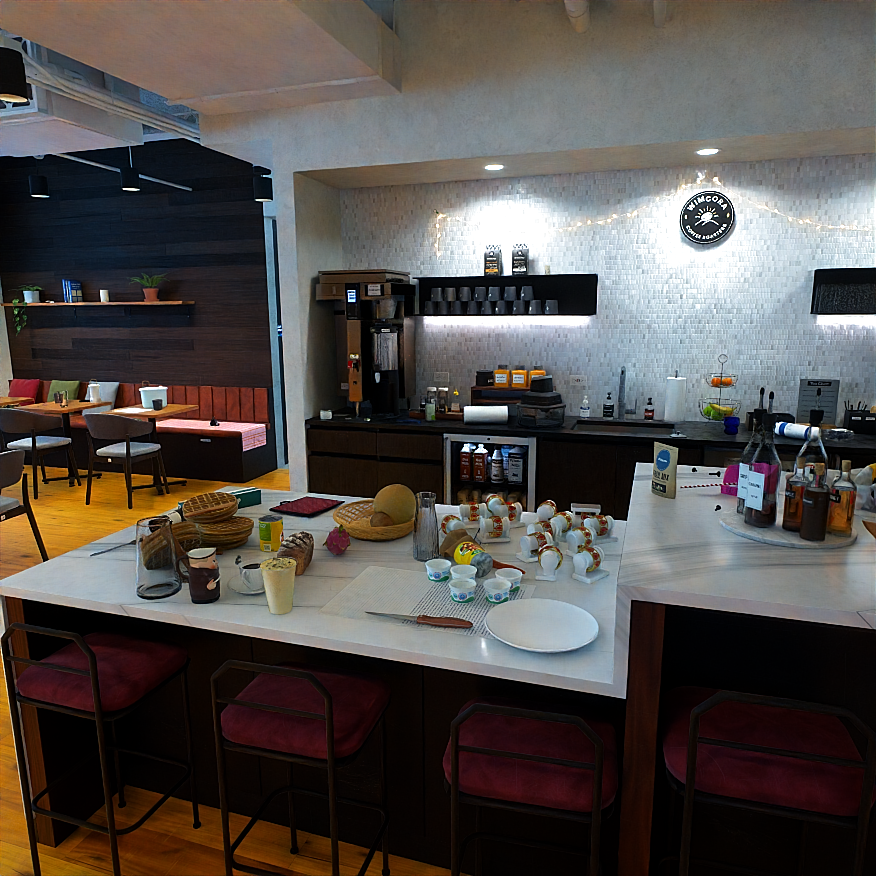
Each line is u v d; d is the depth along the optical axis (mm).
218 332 6836
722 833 1686
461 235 4716
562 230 4498
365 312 4593
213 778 2195
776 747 1340
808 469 1669
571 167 4233
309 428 4658
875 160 3887
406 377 4803
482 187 4609
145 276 6986
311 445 4662
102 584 1907
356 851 2045
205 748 2182
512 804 1430
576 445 4085
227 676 2096
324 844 2072
